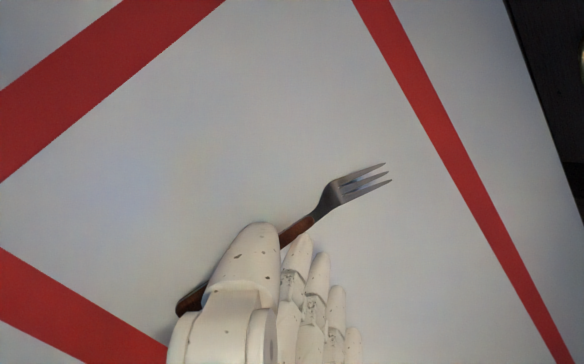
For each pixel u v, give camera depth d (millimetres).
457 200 334
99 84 181
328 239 268
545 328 461
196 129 208
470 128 327
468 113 322
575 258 471
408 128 289
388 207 293
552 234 431
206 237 222
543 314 452
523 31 513
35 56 167
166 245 211
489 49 322
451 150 319
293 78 233
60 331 191
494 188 359
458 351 374
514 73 345
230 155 221
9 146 168
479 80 322
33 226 177
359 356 154
